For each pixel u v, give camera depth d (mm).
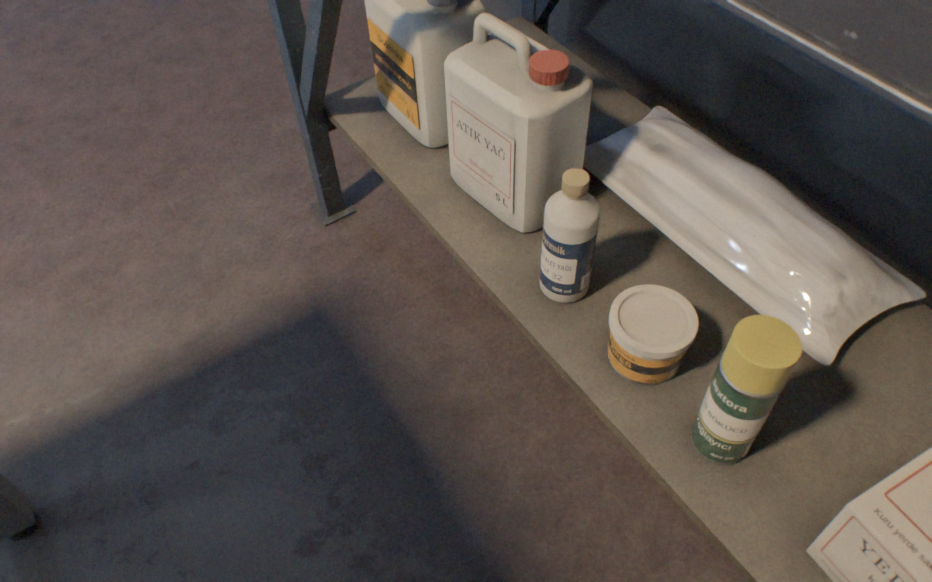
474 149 1057
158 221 1501
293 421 1195
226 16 1992
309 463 1147
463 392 1217
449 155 1213
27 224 1511
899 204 1076
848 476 836
